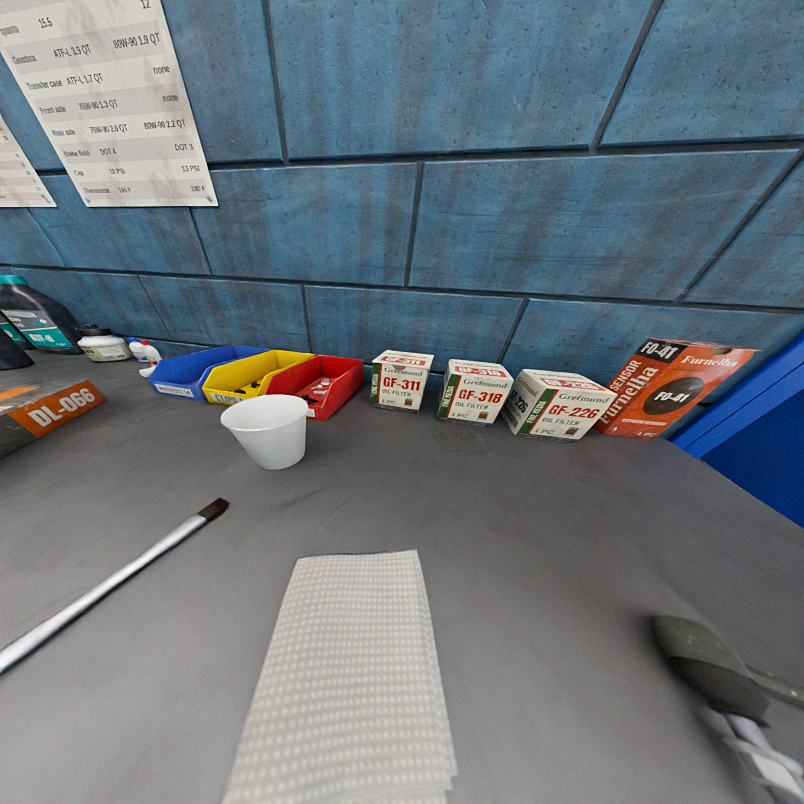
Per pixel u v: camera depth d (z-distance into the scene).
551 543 0.196
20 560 0.162
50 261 0.527
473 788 0.096
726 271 0.297
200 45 0.282
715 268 0.298
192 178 0.366
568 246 0.317
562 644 0.138
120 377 0.467
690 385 0.298
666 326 0.346
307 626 0.128
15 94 0.353
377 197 0.330
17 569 0.157
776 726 0.115
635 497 0.249
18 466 0.240
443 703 0.113
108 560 0.165
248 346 0.547
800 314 0.309
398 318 0.428
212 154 0.343
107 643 0.128
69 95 0.338
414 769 0.097
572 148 0.267
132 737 0.102
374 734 0.104
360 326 0.454
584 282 0.336
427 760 0.099
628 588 0.168
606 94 0.240
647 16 0.213
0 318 0.541
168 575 0.159
